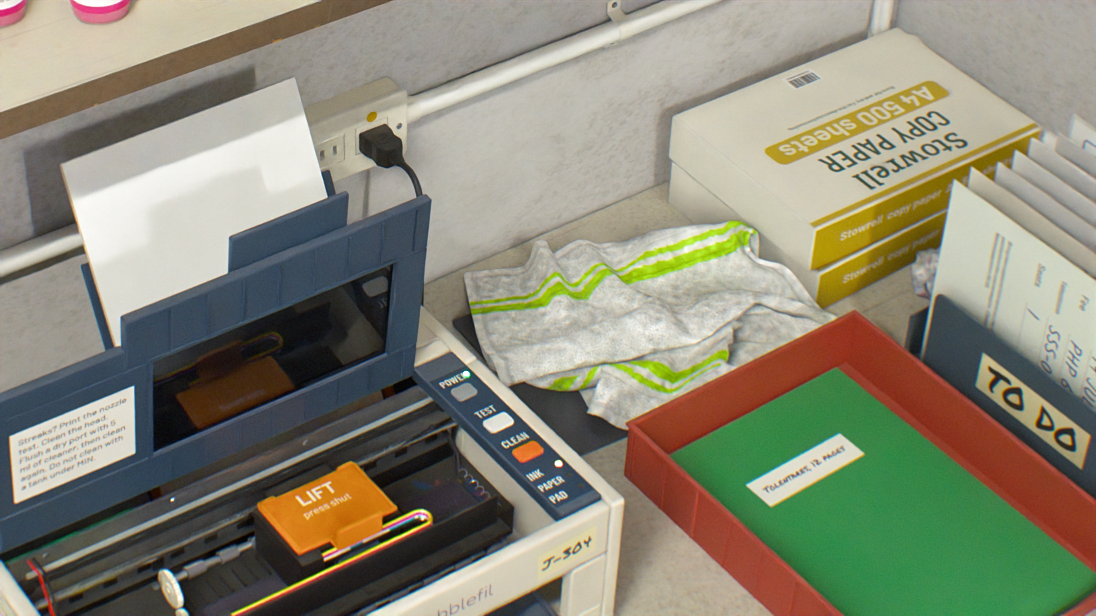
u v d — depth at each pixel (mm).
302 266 1676
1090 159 1984
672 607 1826
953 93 2254
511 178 2172
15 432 1599
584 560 1734
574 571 1734
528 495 1829
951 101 2242
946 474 1939
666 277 2163
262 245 1652
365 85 2001
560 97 2156
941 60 2302
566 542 1707
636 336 2051
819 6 2318
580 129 2195
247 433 1757
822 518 1897
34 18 1567
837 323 2027
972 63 2322
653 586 1845
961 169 2160
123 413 1656
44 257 1855
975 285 1970
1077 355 1883
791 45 2322
